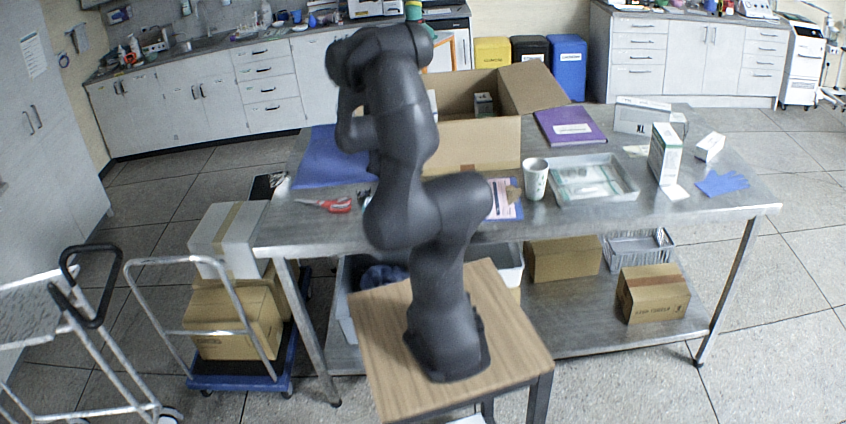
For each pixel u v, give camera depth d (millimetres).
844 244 2409
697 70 3735
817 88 4006
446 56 3666
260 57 3601
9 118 2181
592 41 4051
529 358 1057
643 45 3625
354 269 2291
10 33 2095
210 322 1869
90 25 3604
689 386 1878
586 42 3850
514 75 1797
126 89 3654
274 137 4098
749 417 1690
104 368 1373
